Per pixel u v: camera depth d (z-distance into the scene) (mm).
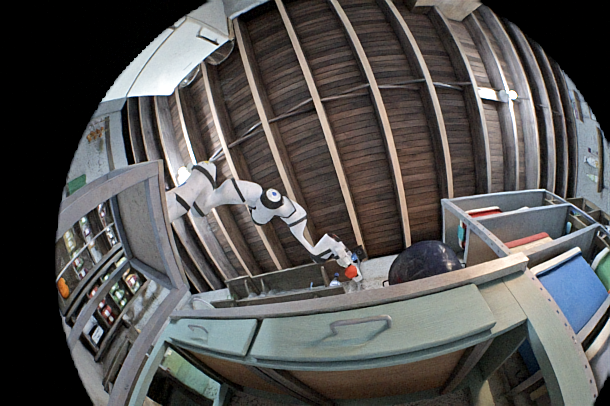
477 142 967
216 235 1717
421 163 1231
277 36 561
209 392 752
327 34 592
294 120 1088
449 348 256
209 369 574
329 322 369
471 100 745
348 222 1580
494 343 424
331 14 426
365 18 452
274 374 367
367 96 957
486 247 825
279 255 1670
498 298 285
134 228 276
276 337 368
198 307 750
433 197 1383
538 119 610
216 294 1865
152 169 178
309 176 1360
